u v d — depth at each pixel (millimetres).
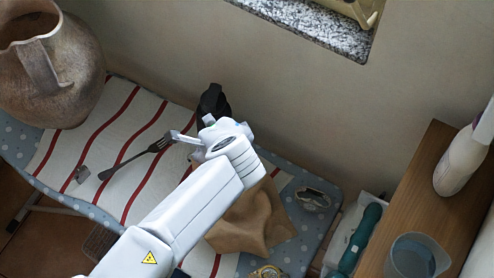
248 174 1067
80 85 1434
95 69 1458
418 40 1097
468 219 1138
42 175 1614
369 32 1221
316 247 1544
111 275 854
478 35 1022
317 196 1590
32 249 2435
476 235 1135
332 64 1273
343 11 1228
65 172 1617
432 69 1139
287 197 1589
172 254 885
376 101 1300
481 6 973
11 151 1640
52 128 1535
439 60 1112
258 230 1481
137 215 1573
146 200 1588
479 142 974
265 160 1624
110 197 1591
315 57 1283
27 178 1615
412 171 1171
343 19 1232
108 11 1560
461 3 987
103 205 1583
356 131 1430
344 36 1219
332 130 1479
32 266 2411
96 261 2283
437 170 1136
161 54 1600
